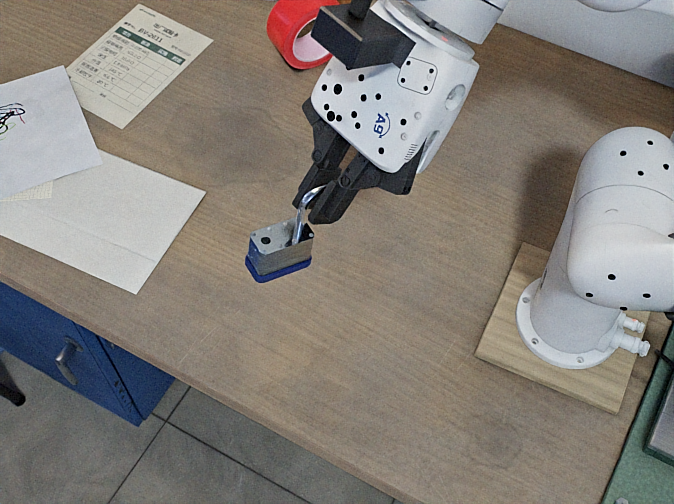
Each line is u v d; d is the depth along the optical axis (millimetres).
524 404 984
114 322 1044
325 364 1013
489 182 1154
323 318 1045
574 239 757
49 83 1251
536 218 1122
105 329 1040
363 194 1145
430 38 586
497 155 1179
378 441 962
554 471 942
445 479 938
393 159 620
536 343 1008
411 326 1039
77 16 1330
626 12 1190
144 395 1580
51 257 1095
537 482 936
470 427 970
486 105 1228
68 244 1104
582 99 1233
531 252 1081
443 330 1036
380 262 1088
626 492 917
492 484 935
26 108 1217
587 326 937
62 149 1182
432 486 934
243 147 1189
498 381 1000
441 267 1083
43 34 1310
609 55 1261
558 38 1284
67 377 1385
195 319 1046
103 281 1075
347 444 960
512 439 962
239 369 1010
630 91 1240
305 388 996
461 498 927
